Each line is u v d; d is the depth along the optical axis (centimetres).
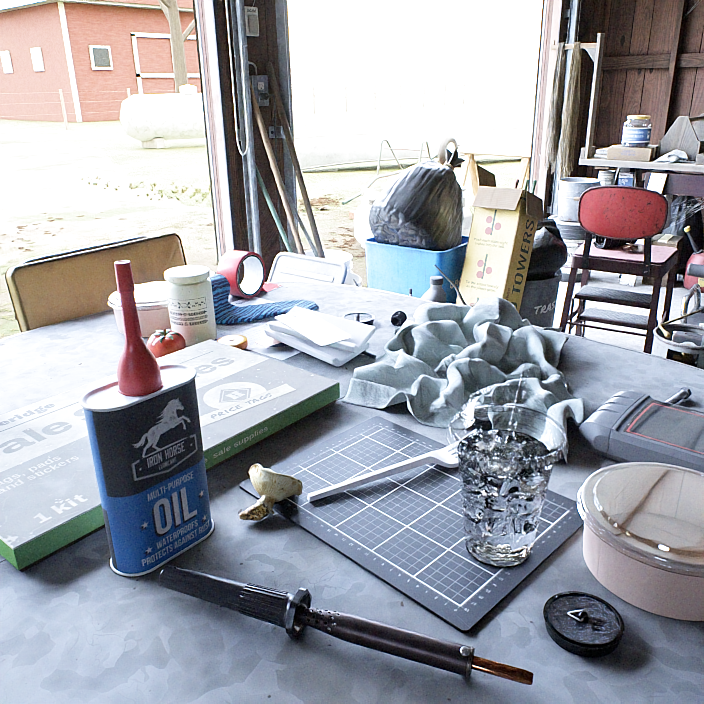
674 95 499.2
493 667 46.4
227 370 93.2
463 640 51.0
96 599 55.8
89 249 137.4
